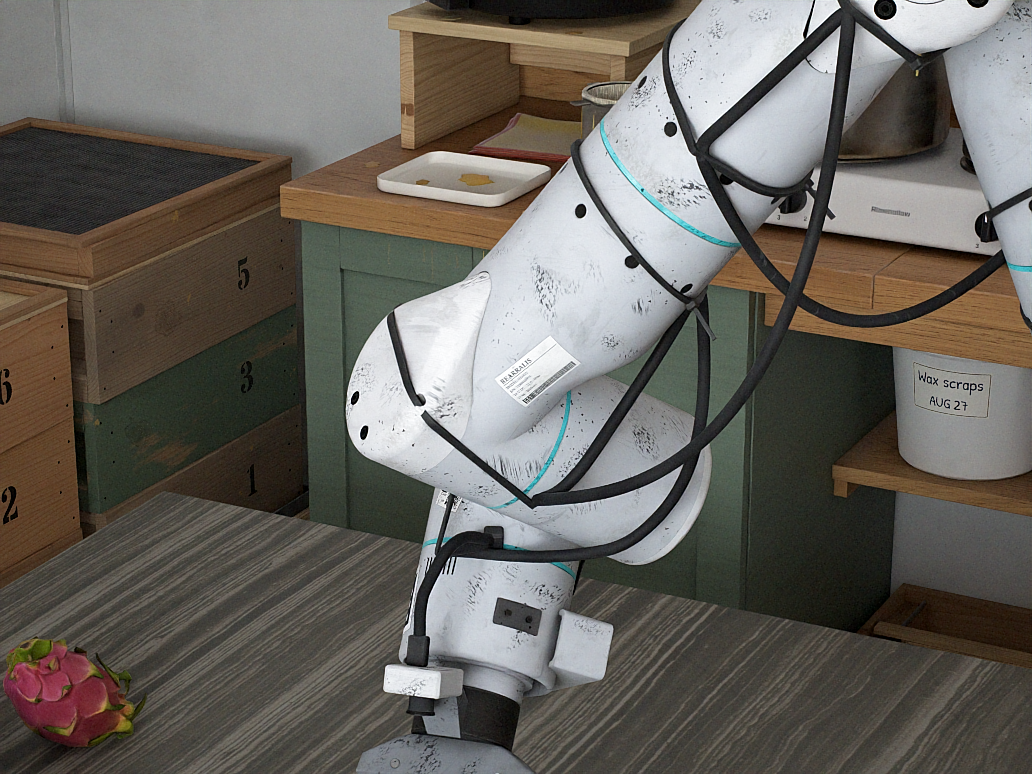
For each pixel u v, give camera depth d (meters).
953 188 2.739
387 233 2.974
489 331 1.408
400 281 3.026
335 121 3.629
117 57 3.779
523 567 1.544
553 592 1.554
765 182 1.346
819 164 2.828
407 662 1.498
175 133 3.771
